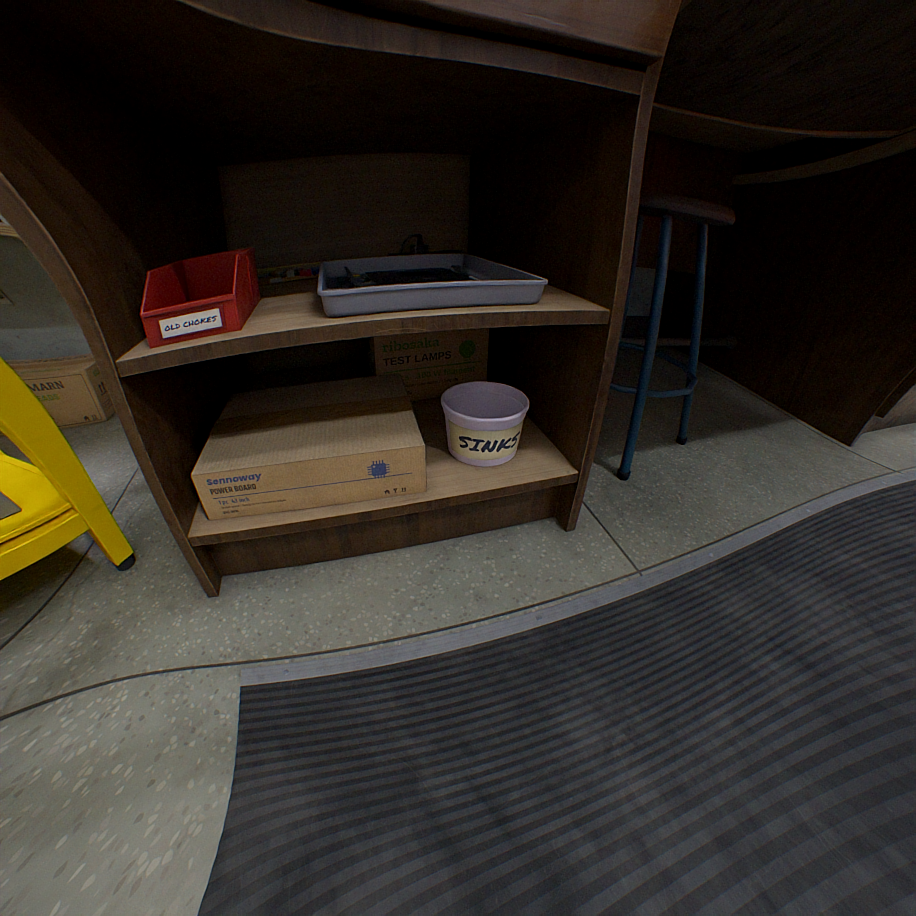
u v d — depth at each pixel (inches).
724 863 10.76
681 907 10.08
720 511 26.40
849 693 14.94
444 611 19.97
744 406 42.29
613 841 11.00
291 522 18.63
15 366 34.44
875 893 10.90
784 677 15.50
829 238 33.60
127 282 13.05
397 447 19.08
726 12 14.41
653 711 14.81
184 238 18.97
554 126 17.86
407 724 14.74
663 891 10.23
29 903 10.56
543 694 15.97
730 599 19.67
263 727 13.91
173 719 13.68
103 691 14.40
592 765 13.08
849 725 13.93
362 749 13.62
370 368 30.44
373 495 20.12
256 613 19.04
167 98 12.61
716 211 20.06
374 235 31.73
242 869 10.36
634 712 14.88
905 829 11.96
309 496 19.15
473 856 10.66
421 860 10.55
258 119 14.96
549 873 10.39
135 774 12.18
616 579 21.61
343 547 22.32
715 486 28.98
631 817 11.49
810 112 23.47
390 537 22.93
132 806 11.57
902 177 29.57
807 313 36.89
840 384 34.87
